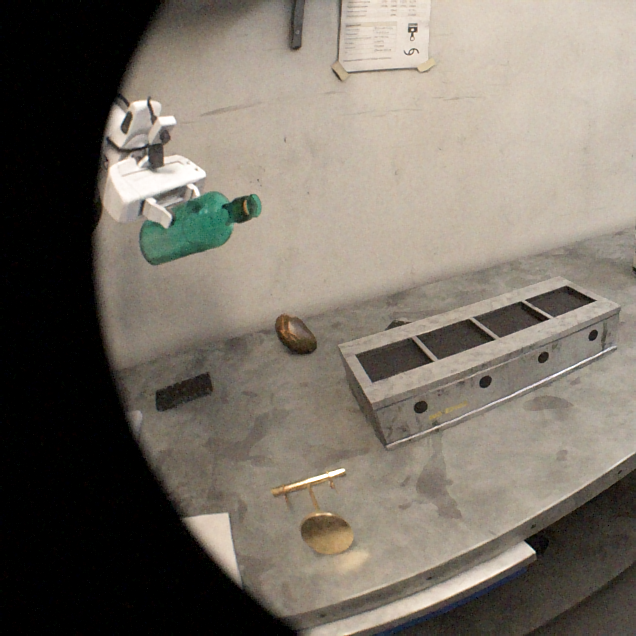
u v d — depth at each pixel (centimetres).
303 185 79.8
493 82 104.7
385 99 87.5
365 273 95.4
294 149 76.3
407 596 34.7
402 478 48.7
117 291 49.4
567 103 122.4
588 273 116.5
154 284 57.3
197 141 59.6
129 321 52.4
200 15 50.4
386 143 90.8
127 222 28.0
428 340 67.6
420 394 54.9
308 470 46.0
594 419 63.5
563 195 131.0
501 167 113.8
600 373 75.0
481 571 40.5
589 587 81.9
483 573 40.2
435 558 37.3
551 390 70.1
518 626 69.1
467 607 72.9
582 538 97.9
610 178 142.5
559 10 110.7
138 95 45.4
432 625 65.5
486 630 66.9
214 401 53.1
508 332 71.5
